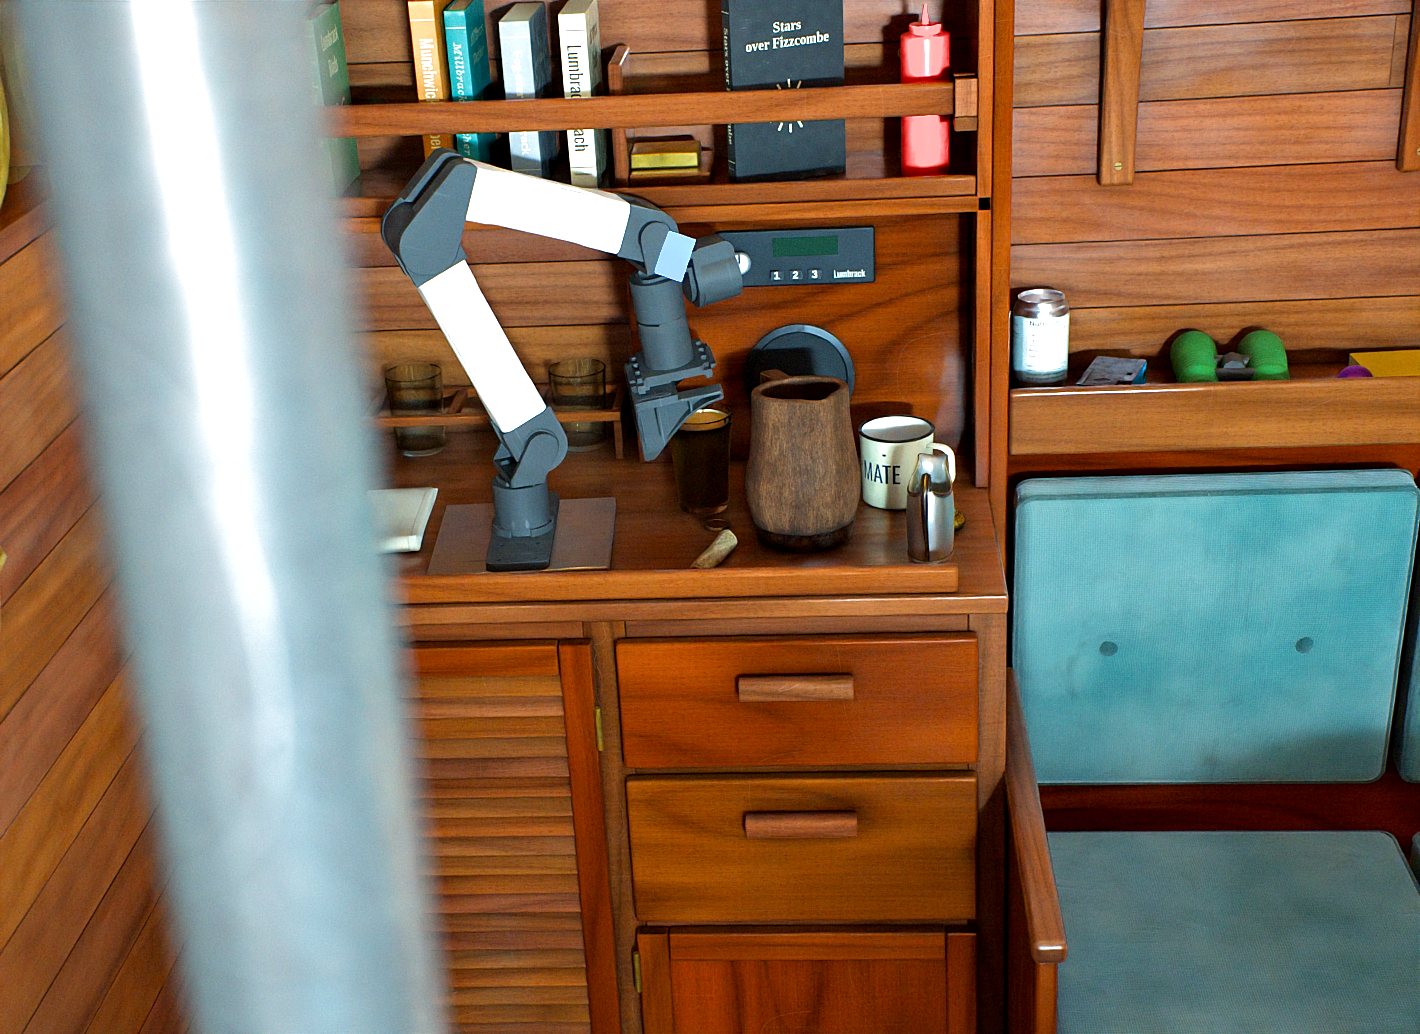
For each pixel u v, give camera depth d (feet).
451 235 6.872
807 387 7.407
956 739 7.188
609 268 8.389
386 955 0.989
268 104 0.824
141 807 6.850
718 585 7.005
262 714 0.913
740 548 7.415
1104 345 8.391
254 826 0.934
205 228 0.826
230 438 0.860
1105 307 8.330
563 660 7.159
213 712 0.912
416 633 7.229
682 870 7.478
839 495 7.239
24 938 5.900
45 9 0.797
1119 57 7.808
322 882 0.953
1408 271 8.195
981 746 7.269
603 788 7.393
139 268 0.831
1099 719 8.207
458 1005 7.823
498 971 7.743
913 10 7.904
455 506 7.823
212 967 0.976
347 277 0.889
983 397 7.674
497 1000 7.771
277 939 0.959
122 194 0.819
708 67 8.038
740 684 7.049
